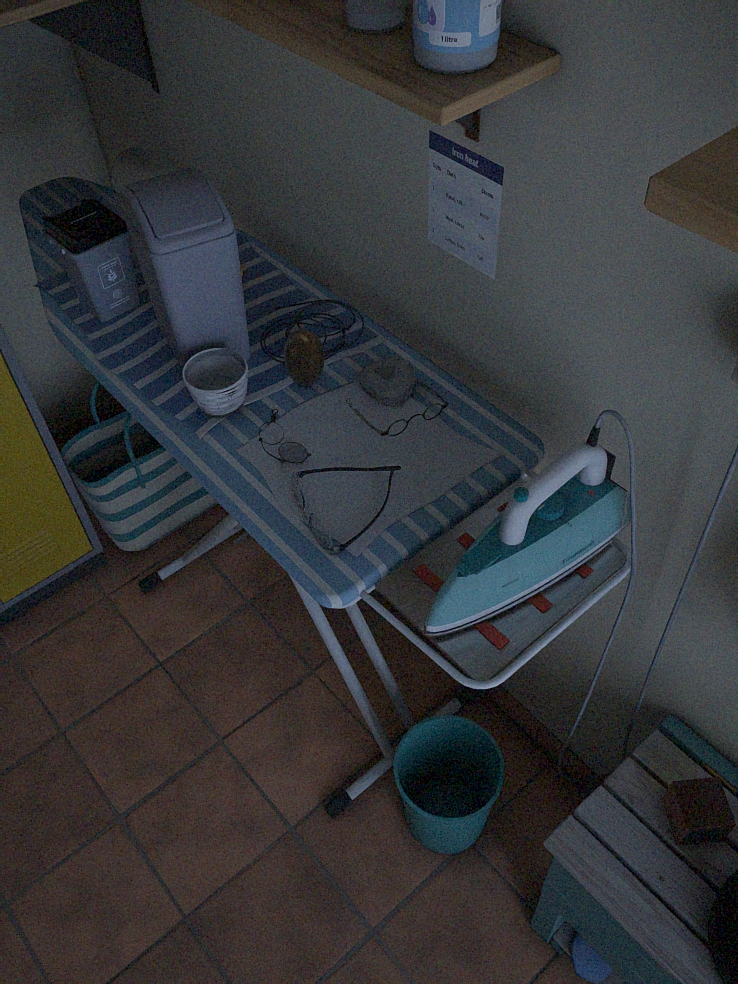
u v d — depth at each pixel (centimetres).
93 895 166.4
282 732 186.6
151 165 138.2
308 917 162.4
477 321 122.8
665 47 79.3
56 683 196.4
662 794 127.8
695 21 75.8
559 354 112.9
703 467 103.5
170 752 184.5
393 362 126.4
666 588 121.4
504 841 170.1
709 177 41.8
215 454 120.8
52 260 153.0
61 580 210.9
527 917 161.0
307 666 197.2
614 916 118.2
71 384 230.5
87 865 170.1
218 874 167.9
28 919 164.0
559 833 124.6
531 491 97.4
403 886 165.3
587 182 94.4
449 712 185.5
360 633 172.4
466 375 132.0
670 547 116.0
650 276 94.5
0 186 188.2
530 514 98.1
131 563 217.6
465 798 175.4
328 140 127.7
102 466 214.5
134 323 140.4
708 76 77.5
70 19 144.6
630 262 95.7
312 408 126.0
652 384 102.8
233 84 139.9
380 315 142.2
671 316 95.2
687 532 111.8
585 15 83.9
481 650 100.7
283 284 145.8
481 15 81.7
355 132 121.7
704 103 79.2
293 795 177.6
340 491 115.5
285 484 116.6
